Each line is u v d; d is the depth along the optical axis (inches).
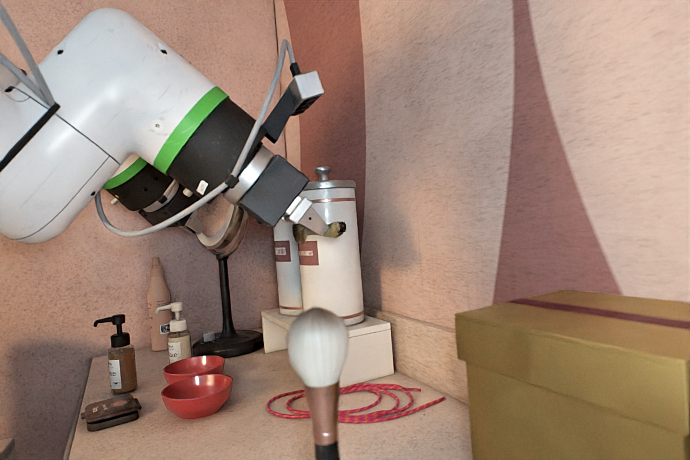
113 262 35.98
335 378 10.74
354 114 30.32
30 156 14.16
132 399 23.54
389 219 27.42
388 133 26.78
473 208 20.86
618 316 11.14
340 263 25.69
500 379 11.77
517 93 18.10
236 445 19.04
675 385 7.97
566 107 16.21
